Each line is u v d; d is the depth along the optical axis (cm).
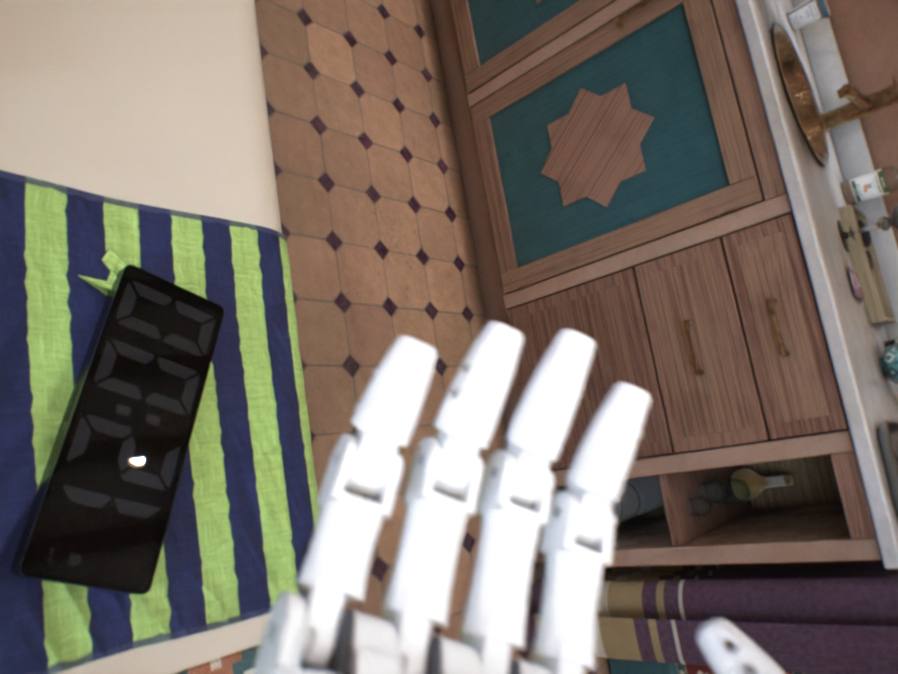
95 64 44.6
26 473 36.0
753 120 136.6
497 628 14.6
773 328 129.7
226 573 43.0
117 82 45.5
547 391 16.5
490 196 183.2
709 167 143.3
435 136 195.0
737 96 153.0
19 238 38.5
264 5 157.0
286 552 46.5
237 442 45.8
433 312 175.8
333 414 143.7
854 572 136.6
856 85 170.4
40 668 34.4
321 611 13.1
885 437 123.9
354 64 176.2
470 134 197.7
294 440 49.3
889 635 113.6
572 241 166.1
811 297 128.5
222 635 41.9
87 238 41.4
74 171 41.9
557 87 170.0
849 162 169.8
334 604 13.2
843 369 123.7
